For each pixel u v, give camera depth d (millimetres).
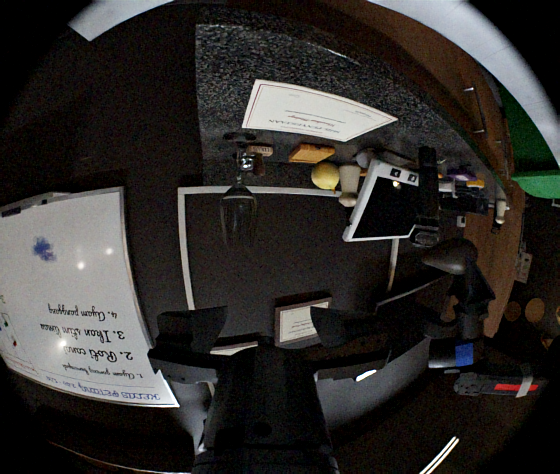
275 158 543
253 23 84
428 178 308
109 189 422
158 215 515
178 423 659
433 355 254
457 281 276
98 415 477
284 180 613
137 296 516
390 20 141
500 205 605
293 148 437
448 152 289
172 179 510
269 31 90
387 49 149
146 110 427
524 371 101
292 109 233
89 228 418
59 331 387
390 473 867
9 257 244
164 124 462
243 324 678
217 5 366
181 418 660
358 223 414
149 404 570
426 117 188
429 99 161
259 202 617
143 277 527
